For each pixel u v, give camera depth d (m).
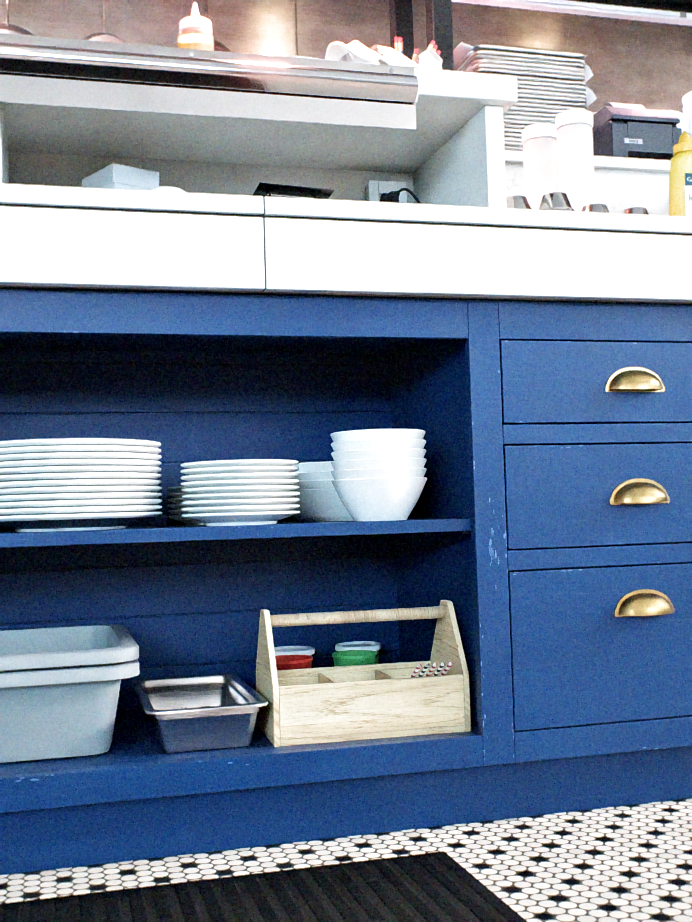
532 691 1.633
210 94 1.529
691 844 1.515
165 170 1.878
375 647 1.929
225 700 1.835
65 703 1.523
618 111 2.197
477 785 1.655
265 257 1.526
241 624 1.966
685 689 1.701
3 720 1.502
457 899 1.314
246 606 1.970
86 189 1.461
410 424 1.955
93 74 1.477
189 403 1.963
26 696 1.507
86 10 3.586
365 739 1.604
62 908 1.322
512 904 1.307
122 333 1.504
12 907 1.331
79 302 1.490
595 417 1.686
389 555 2.053
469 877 1.390
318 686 1.591
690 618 1.710
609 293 1.664
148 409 1.943
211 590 1.955
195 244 1.500
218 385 1.979
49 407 1.898
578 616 1.660
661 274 1.689
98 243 1.465
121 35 3.612
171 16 3.660
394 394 2.043
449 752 1.594
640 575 1.691
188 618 1.942
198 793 1.496
